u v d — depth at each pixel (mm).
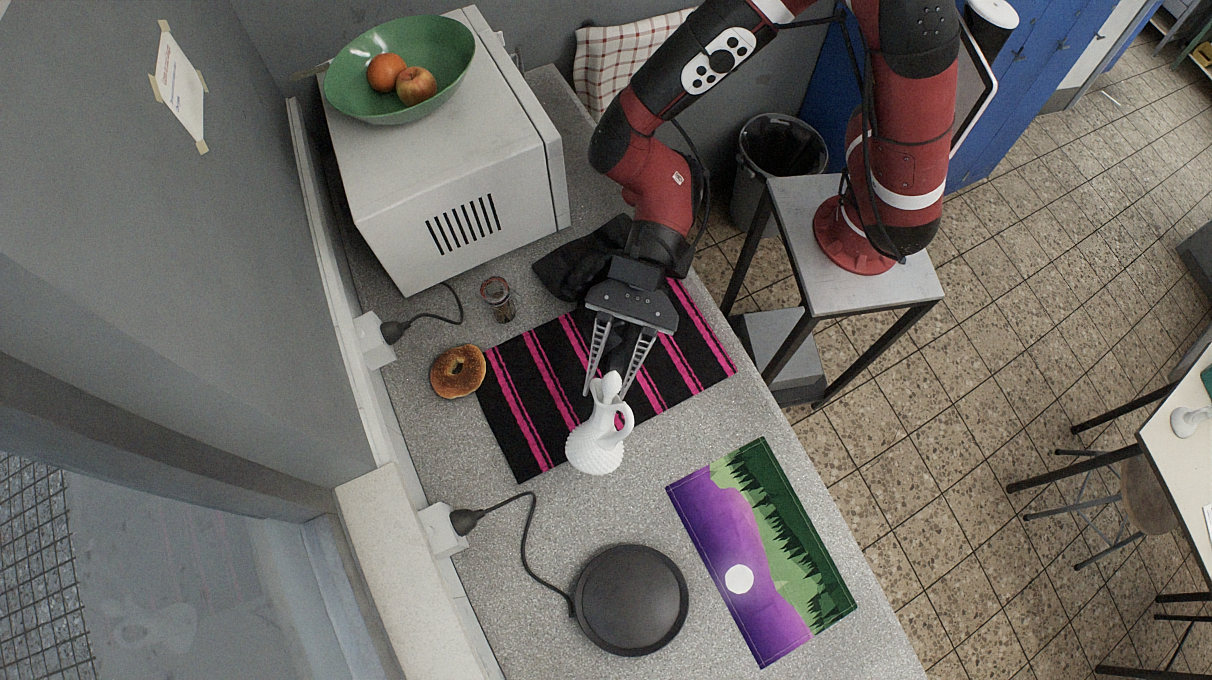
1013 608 1586
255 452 531
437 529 771
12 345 244
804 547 868
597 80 1368
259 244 630
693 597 844
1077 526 1680
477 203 907
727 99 1790
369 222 819
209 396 410
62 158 268
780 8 562
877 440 1847
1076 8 1173
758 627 821
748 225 2110
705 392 977
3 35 214
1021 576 1628
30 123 237
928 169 599
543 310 1041
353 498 722
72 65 294
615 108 696
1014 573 1634
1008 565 1647
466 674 634
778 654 802
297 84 1042
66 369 289
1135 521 1256
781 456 930
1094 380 1908
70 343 276
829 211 1159
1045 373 1927
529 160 876
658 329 813
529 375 989
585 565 867
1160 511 1251
